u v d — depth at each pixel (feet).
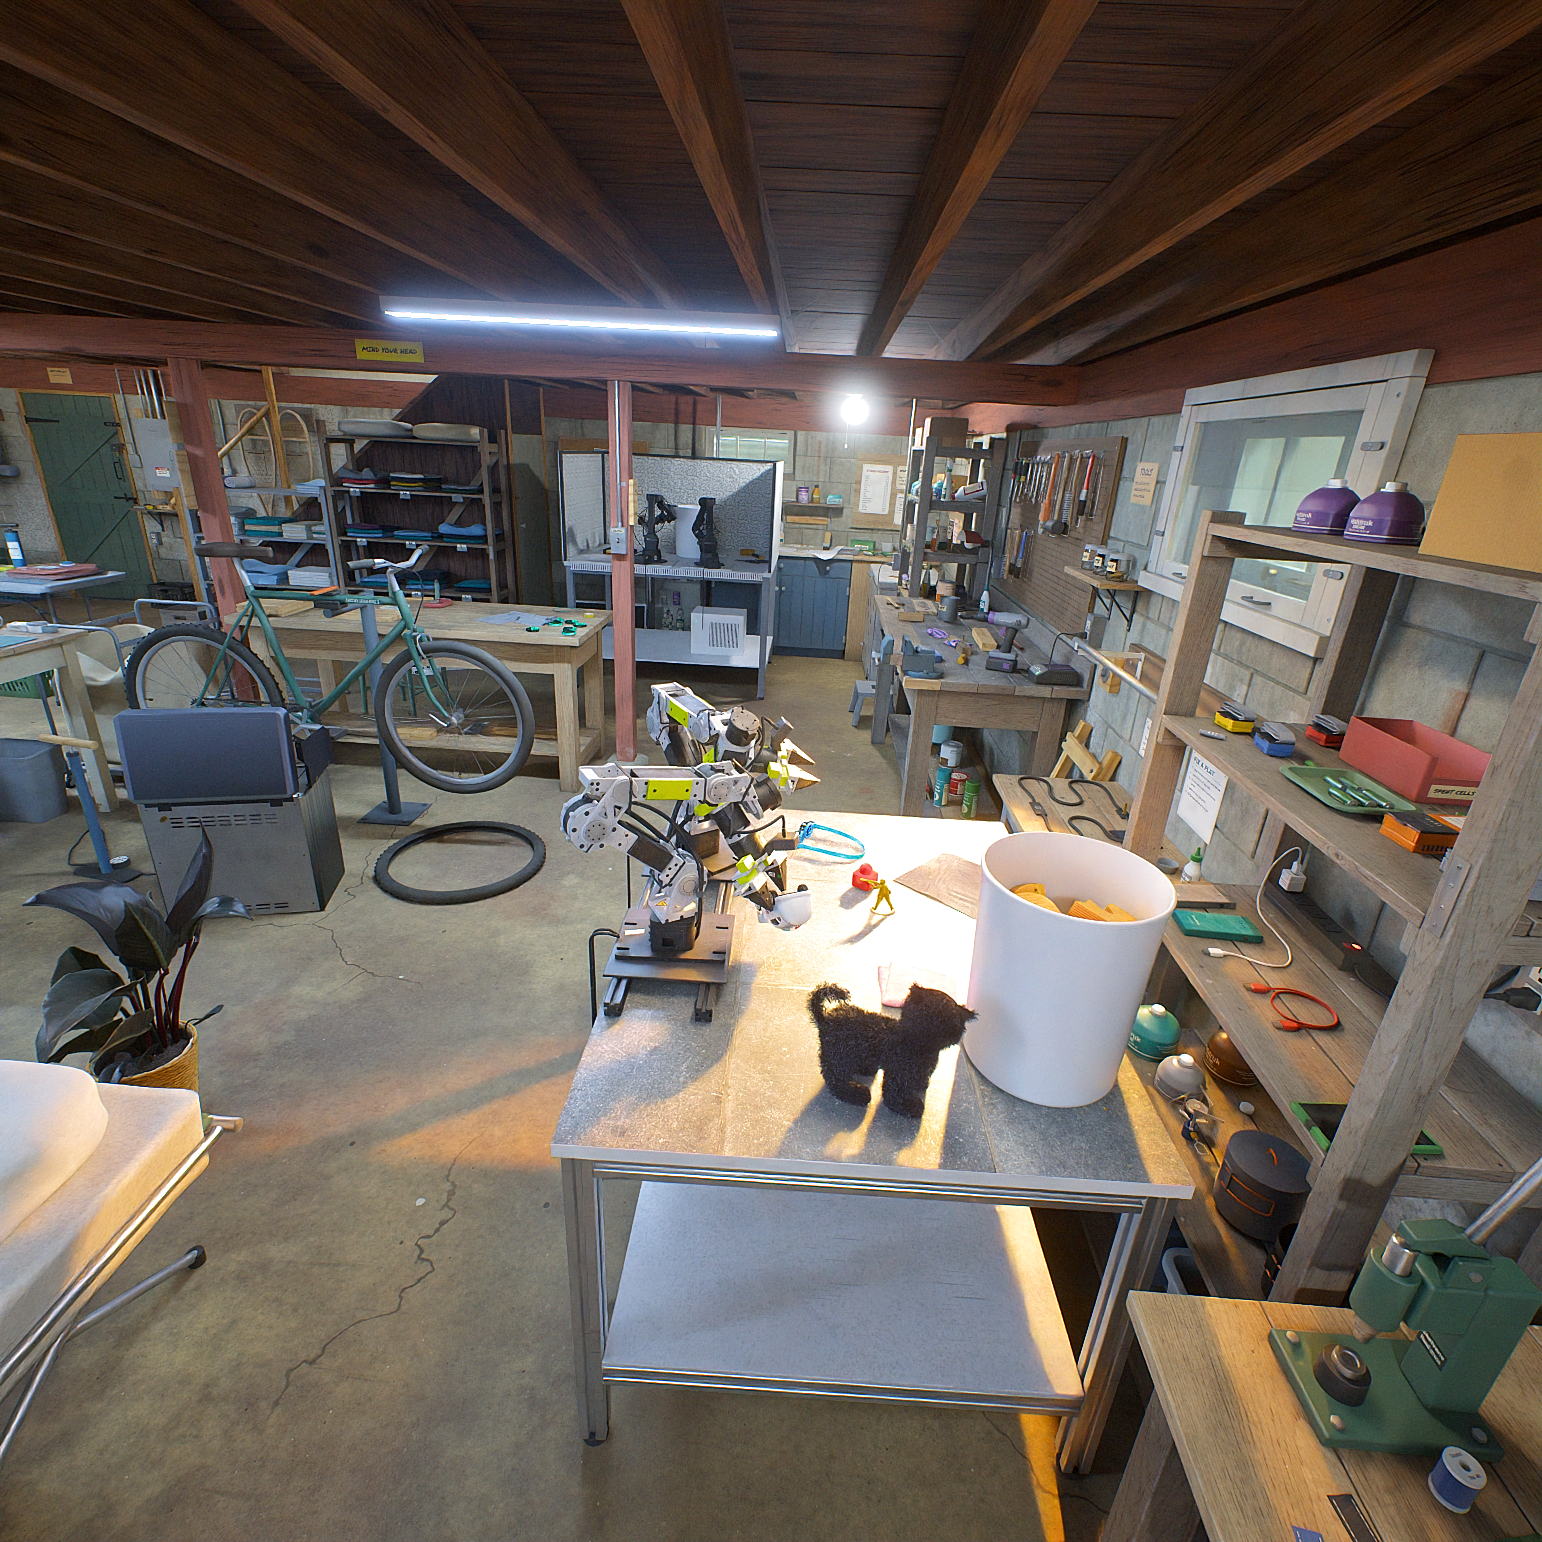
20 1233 4.046
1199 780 7.003
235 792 8.762
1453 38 2.523
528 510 21.789
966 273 8.673
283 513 23.903
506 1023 7.987
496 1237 5.851
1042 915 3.716
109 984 5.879
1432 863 3.261
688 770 4.791
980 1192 3.840
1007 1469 4.665
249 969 8.569
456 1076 7.295
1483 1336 2.576
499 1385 4.941
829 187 6.106
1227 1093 5.333
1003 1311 4.756
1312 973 4.529
